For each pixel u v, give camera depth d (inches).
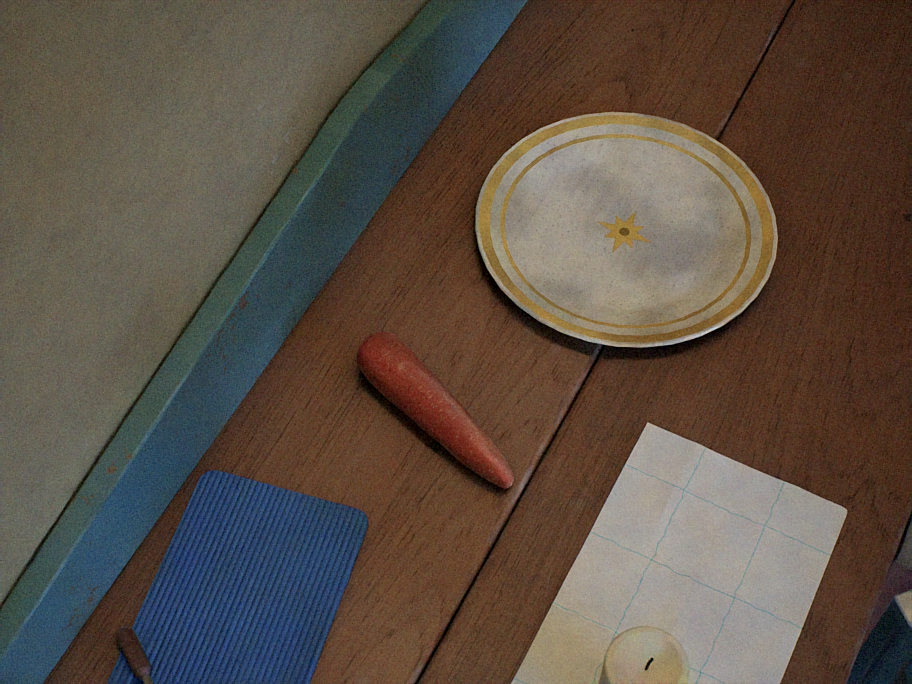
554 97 47.67
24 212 28.66
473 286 43.13
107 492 35.30
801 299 42.65
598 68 48.44
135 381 36.20
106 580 37.05
